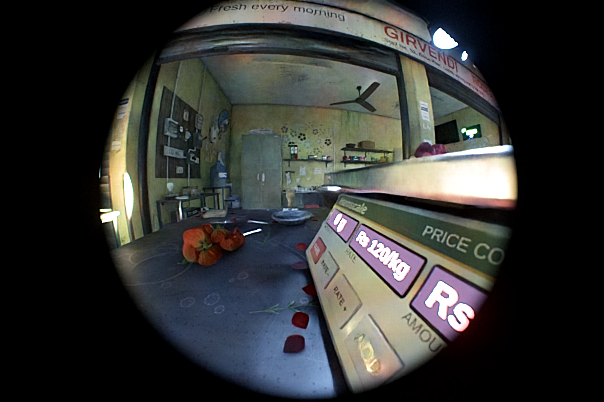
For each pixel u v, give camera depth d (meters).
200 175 1.932
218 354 0.063
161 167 1.154
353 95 2.762
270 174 2.807
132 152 0.810
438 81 1.355
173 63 1.061
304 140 3.337
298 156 3.341
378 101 2.908
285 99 2.969
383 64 1.188
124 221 0.769
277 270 0.170
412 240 0.064
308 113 3.305
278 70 2.033
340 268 0.102
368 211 0.111
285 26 0.852
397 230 0.076
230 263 0.178
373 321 0.054
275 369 0.059
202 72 1.651
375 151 3.513
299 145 3.327
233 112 3.015
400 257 0.064
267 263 0.185
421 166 0.064
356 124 3.525
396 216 0.082
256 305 0.112
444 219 0.054
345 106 3.264
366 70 1.973
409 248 0.063
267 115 3.153
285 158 3.295
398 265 0.063
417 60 1.066
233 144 3.075
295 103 3.159
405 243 0.067
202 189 1.991
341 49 1.108
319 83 2.408
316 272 0.128
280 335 0.084
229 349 0.068
